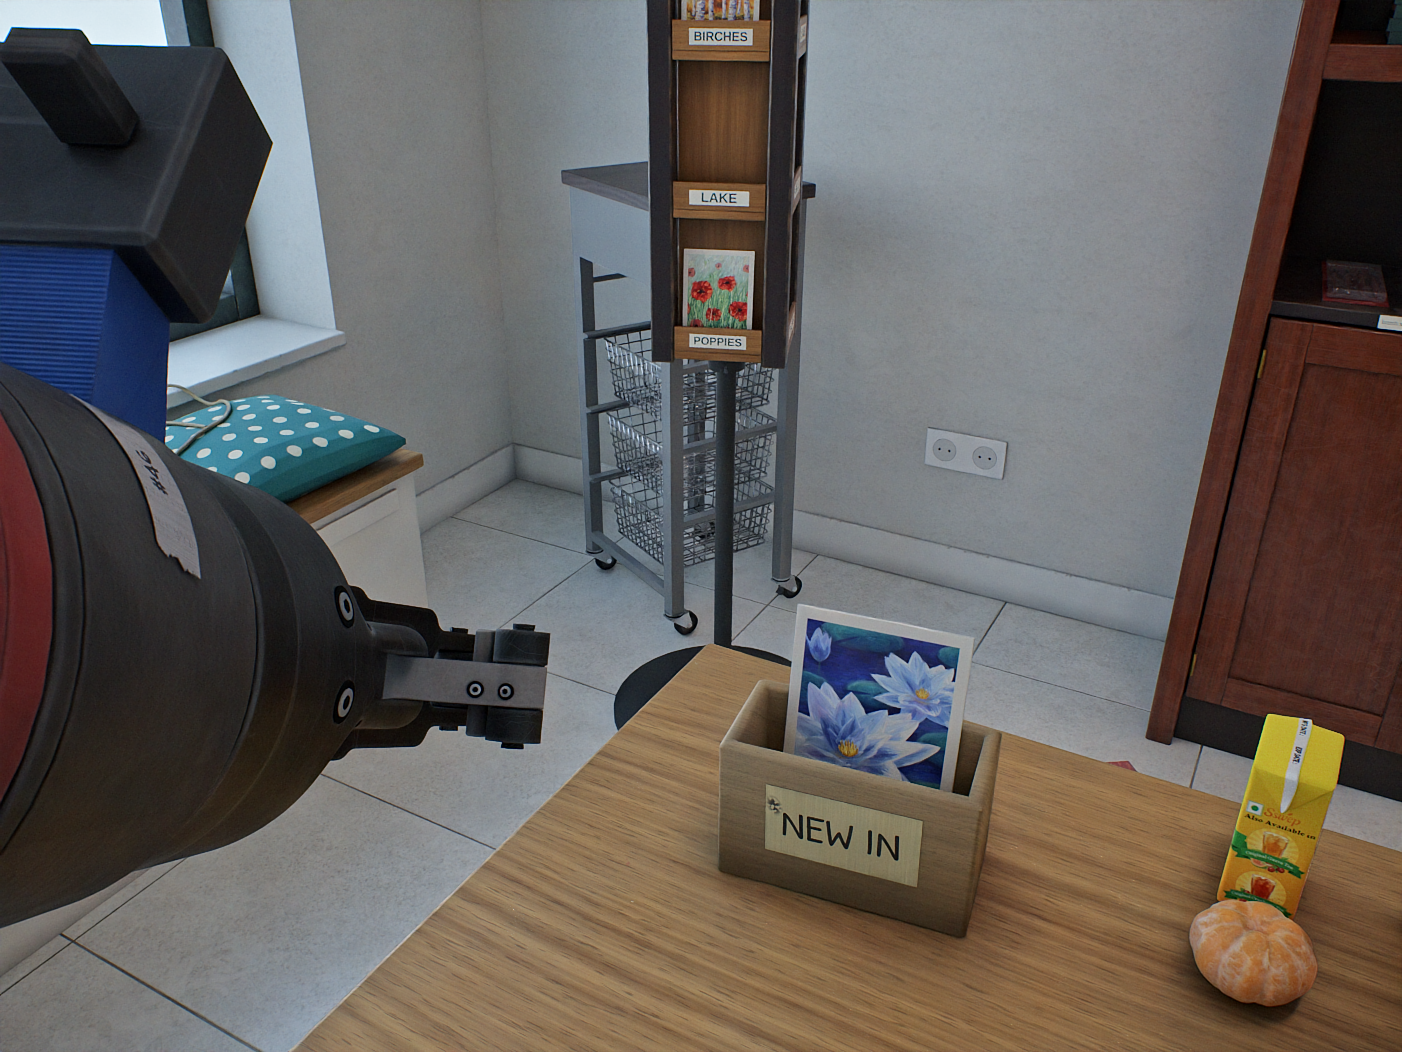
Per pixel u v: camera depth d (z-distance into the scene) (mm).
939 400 2403
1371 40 1590
